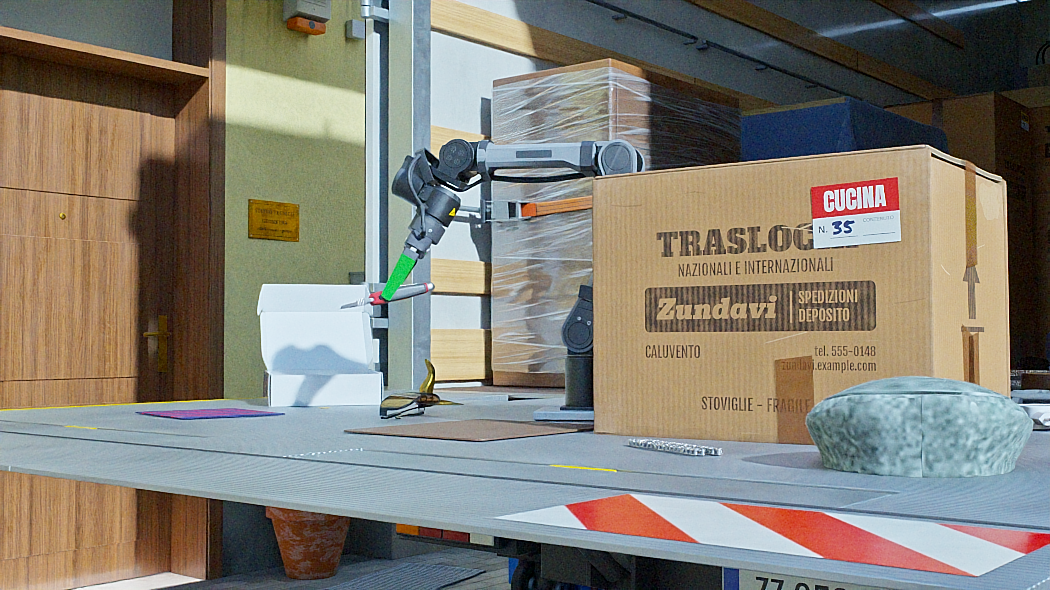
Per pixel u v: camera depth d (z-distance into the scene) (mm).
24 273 4626
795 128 4150
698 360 1521
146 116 5062
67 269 4764
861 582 642
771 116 4210
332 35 5565
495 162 1973
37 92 4688
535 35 3575
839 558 687
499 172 3324
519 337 3261
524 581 4345
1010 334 5232
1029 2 7225
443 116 3280
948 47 6320
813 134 4106
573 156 1936
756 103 4629
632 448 1397
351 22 5609
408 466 1213
